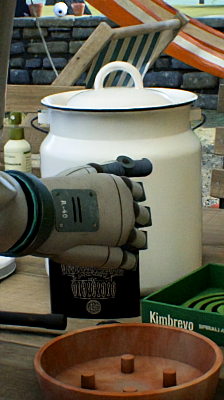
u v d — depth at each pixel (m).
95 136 1.014
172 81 7.725
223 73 3.022
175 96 1.121
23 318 0.946
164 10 3.353
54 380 0.757
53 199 0.753
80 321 0.986
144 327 0.874
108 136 1.010
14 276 1.138
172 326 0.865
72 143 1.026
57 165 1.035
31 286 1.101
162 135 1.022
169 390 0.735
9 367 0.874
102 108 0.997
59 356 0.845
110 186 0.788
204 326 0.914
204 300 1.000
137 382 0.819
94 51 2.306
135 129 1.009
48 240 0.749
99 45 2.297
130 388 0.775
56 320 0.934
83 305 0.990
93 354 0.869
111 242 0.783
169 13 3.348
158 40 2.744
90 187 0.777
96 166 0.818
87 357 0.866
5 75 0.624
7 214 0.683
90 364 0.861
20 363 0.882
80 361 0.862
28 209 0.713
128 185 0.806
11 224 0.688
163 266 1.039
